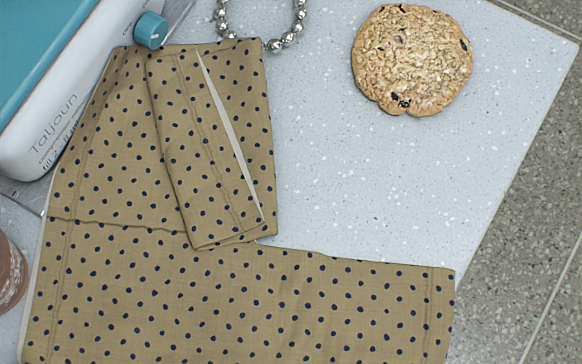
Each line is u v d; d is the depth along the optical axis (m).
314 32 0.620
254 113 0.587
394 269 0.554
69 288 0.555
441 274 0.552
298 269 0.556
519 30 0.616
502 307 1.441
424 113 0.588
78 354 0.540
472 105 0.596
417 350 0.535
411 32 0.603
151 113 0.598
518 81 0.602
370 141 0.589
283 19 0.625
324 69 0.609
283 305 0.547
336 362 0.533
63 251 0.564
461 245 0.560
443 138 0.588
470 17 0.621
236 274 0.556
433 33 0.602
